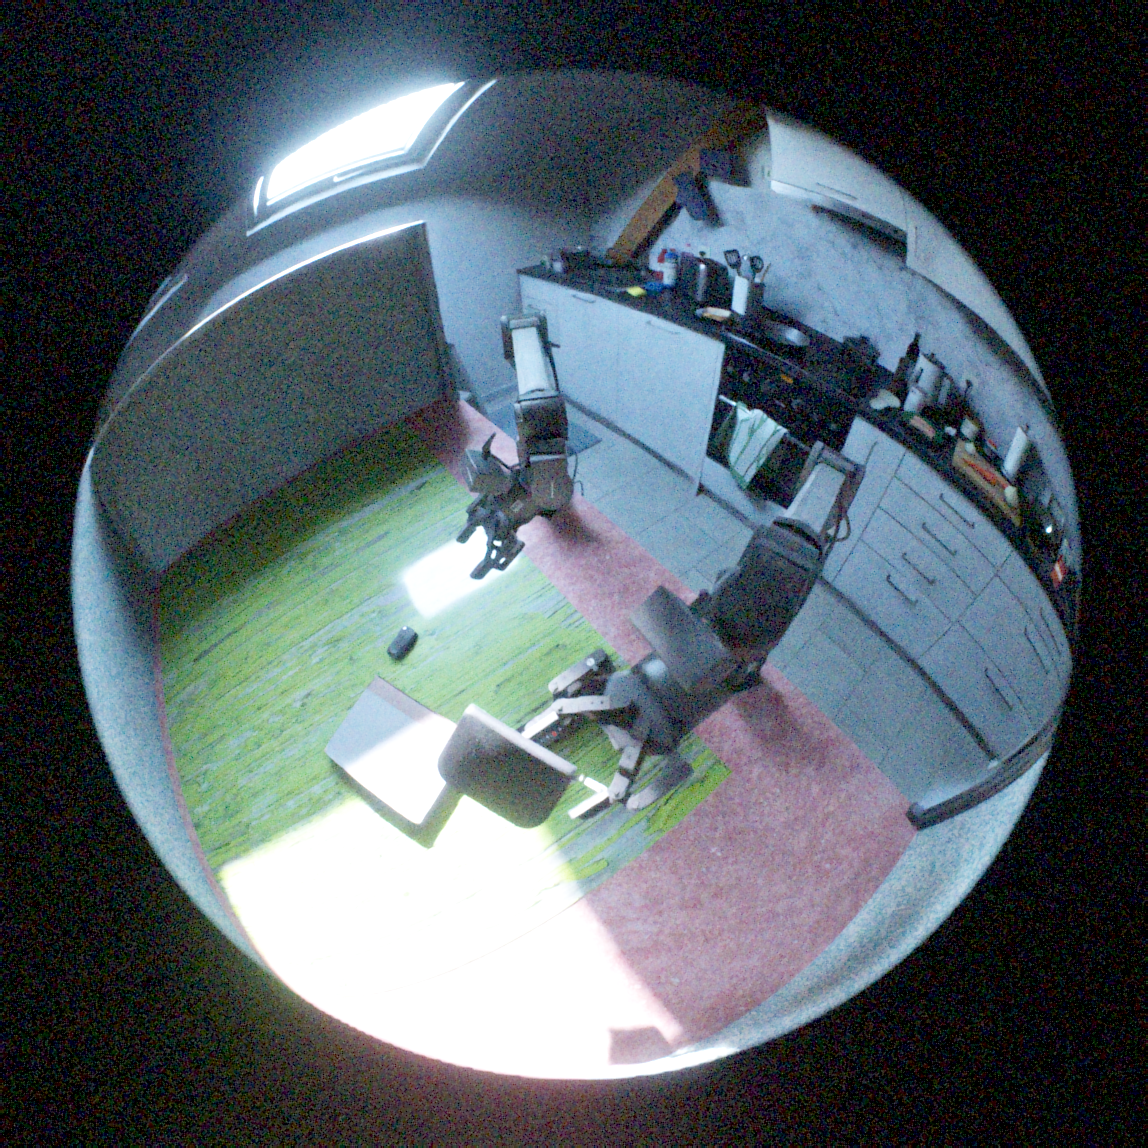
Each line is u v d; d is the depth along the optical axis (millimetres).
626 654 768
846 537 516
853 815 549
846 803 565
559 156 1646
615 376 2187
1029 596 821
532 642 785
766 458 1606
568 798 614
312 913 451
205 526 1001
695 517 2111
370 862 533
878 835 515
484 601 843
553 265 2136
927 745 1303
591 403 2500
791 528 375
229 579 897
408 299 1032
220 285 1152
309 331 901
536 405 572
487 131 1127
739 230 1576
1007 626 955
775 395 1477
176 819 465
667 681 327
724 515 2117
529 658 766
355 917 465
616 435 2546
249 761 618
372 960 414
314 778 615
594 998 400
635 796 312
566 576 877
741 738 661
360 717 668
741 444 1664
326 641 789
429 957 436
